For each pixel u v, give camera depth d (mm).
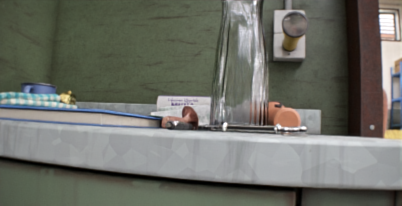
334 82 711
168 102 661
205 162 188
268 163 180
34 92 619
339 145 171
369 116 592
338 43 716
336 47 716
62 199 219
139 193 206
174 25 811
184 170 190
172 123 299
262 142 181
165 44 812
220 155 186
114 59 842
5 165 234
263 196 188
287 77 737
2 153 224
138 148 198
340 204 183
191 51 795
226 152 185
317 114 697
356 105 630
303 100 724
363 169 167
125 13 847
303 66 731
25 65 781
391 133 3345
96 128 208
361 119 596
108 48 849
